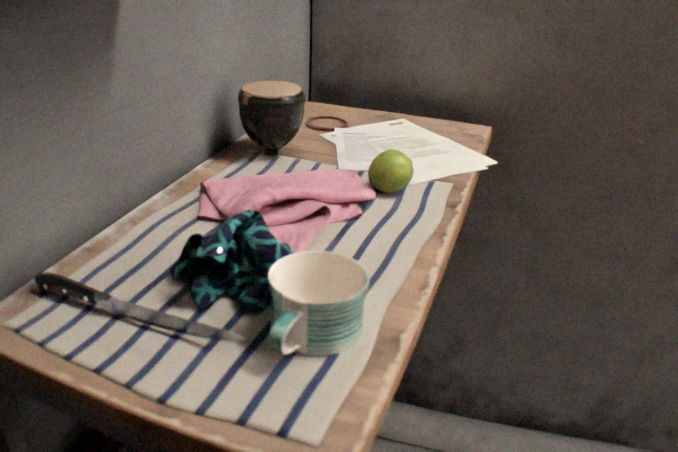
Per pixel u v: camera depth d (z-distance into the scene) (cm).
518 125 137.9
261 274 70.7
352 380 59.1
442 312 161.3
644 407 143.8
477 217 149.1
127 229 88.8
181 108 104.0
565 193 137.7
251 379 59.5
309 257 69.7
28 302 70.7
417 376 171.1
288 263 68.7
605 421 150.1
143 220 91.1
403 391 174.8
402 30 142.5
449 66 140.6
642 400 143.5
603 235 136.4
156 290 74.2
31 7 69.4
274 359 62.5
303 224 88.1
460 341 161.8
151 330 66.7
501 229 147.3
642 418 144.9
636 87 123.2
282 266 68.1
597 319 143.0
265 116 107.7
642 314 137.3
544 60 130.7
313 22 151.0
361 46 147.9
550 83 131.7
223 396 57.0
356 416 54.5
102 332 66.0
